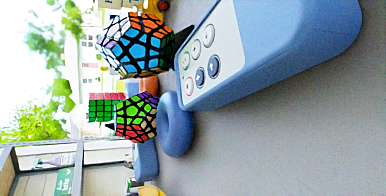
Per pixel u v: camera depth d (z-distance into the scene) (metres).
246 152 0.158
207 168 0.213
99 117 0.505
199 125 0.229
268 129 0.139
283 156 0.127
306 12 0.078
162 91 0.355
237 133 0.168
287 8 0.085
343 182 0.097
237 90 0.135
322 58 0.096
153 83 0.365
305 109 0.114
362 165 0.090
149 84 0.363
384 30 0.083
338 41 0.087
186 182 0.261
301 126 0.116
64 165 1.603
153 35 0.215
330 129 0.102
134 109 0.297
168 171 0.324
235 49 0.119
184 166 0.267
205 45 0.152
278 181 0.131
